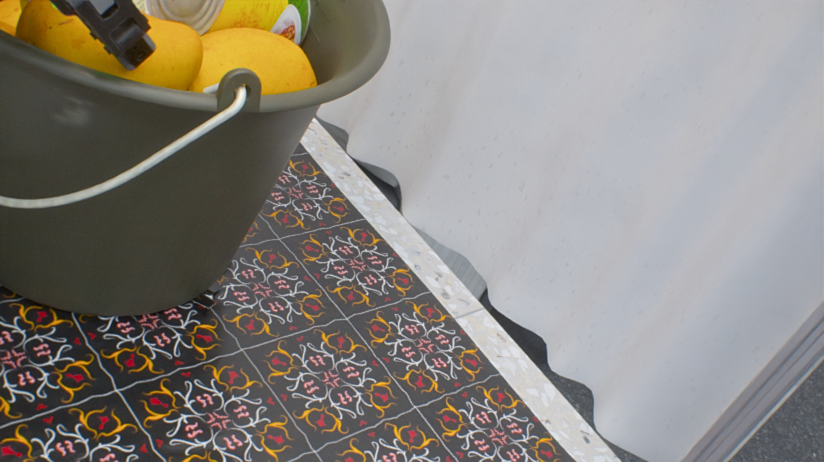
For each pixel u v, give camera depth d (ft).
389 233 2.985
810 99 2.154
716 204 2.379
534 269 2.785
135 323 2.365
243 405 2.303
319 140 3.209
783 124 2.216
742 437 2.319
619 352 2.694
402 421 2.447
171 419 2.201
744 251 2.263
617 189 2.568
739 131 2.261
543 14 2.582
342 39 2.316
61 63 1.705
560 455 2.555
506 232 2.889
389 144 3.166
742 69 2.242
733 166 2.314
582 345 2.716
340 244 2.858
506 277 2.855
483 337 2.793
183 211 2.111
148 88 1.743
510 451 2.505
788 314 2.304
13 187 2.040
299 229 2.841
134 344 2.318
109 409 2.161
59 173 1.975
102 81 1.716
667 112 2.418
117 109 1.844
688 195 2.383
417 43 2.941
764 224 2.215
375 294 2.755
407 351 2.635
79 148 1.920
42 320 2.271
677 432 2.586
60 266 2.181
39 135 1.914
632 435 2.635
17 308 2.270
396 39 2.957
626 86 2.442
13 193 2.052
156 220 2.102
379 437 2.382
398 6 3.004
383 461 2.333
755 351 2.384
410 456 2.374
